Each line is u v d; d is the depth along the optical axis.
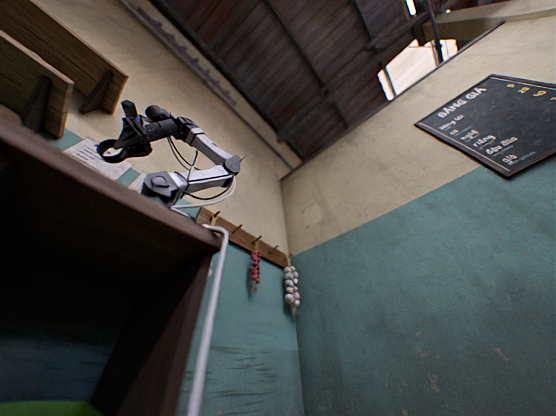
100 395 0.310
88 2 1.047
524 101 0.737
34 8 0.485
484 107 0.873
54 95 0.456
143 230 0.286
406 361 0.599
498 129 0.771
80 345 0.370
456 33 1.460
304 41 2.684
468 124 0.895
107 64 0.633
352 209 1.168
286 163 2.669
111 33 1.082
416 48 3.063
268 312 0.889
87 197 0.230
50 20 0.514
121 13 1.322
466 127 0.895
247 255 1.001
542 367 0.385
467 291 0.589
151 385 0.212
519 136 0.691
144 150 0.524
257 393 0.621
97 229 0.282
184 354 0.220
